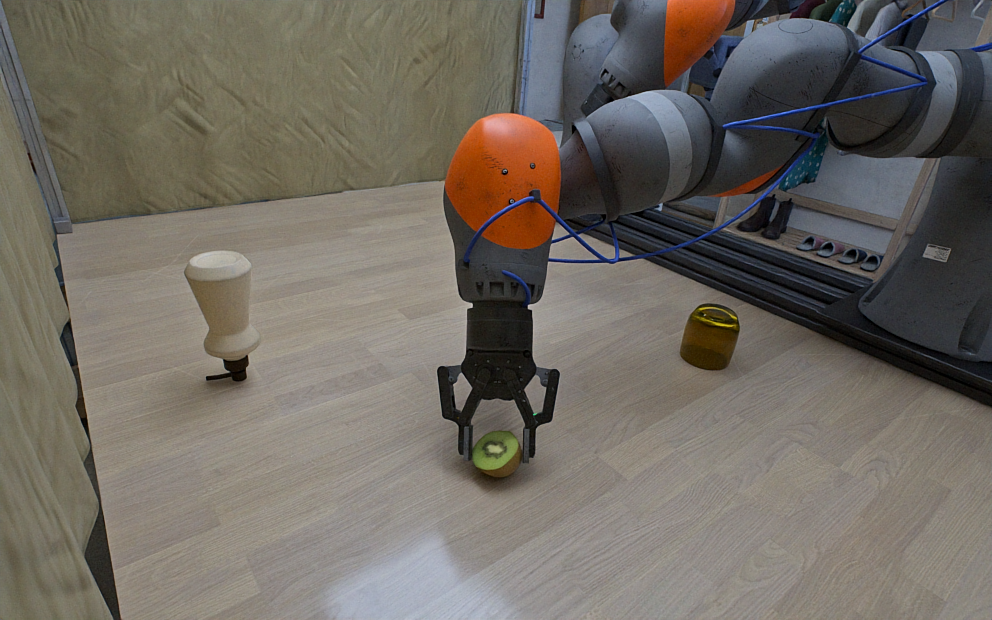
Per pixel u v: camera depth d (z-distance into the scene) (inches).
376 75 58.20
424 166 66.60
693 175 25.47
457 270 23.43
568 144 26.59
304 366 30.53
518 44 67.56
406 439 25.76
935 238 33.11
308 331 33.93
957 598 20.10
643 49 31.47
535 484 23.75
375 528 21.14
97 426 25.15
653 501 23.33
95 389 27.52
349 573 19.36
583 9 134.43
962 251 31.86
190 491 22.15
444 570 19.72
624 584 19.70
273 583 18.83
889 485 25.16
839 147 30.32
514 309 22.72
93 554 52.64
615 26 33.03
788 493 24.28
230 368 28.15
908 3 112.87
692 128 24.46
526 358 23.41
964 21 107.18
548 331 35.96
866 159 125.65
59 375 21.82
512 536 21.24
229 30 48.95
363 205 57.47
